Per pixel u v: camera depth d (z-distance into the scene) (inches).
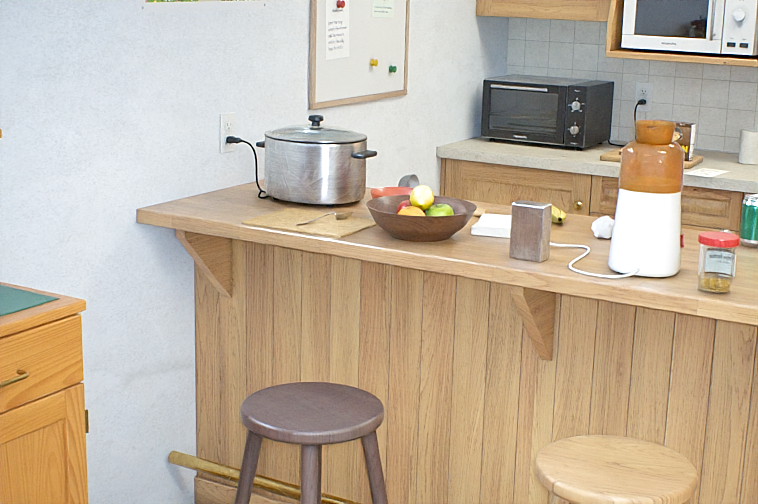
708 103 183.74
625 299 99.21
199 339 136.46
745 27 163.44
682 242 102.56
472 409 119.74
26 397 92.56
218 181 136.79
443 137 183.63
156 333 130.99
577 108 178.65
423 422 123.02
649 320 108.48
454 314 118.79
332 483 130.54
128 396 128.38
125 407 128.20
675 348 107.71
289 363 130.47
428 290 119.78
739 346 104.67
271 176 129.48
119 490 129.20
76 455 98.35
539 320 109.89
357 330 125.08
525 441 117.34
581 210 173.50
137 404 129.85
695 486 88.12
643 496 85.22
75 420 97.68
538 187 176.40
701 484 108.83
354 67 157.83
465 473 121.57
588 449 93.66
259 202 129.81
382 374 124.50
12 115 108.98
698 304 96.10
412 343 121.91
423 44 174.09
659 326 108.10
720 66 181.76
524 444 117.46
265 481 127.96
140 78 123.11
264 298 130.56
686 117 185.89
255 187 138.44
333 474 130.24
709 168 168.14
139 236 126.38
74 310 95.78
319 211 125.88
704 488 108.76
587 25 191.26
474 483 121.25
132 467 130.57
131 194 124.39
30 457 94.47
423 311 120.53
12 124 109.13
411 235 112.13
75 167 116.83
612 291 99.67
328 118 154.91
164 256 130.37
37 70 110.83
